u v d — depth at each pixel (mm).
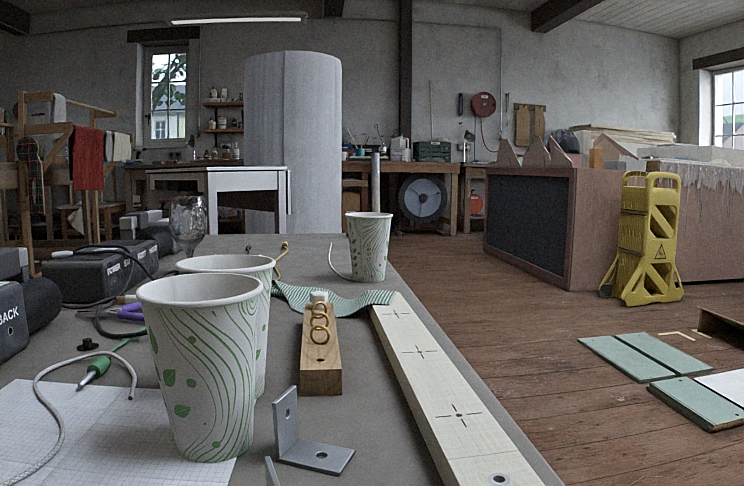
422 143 5575
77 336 486
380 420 343
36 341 460
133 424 314
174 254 1027
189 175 1999
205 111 5634
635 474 1067
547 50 6058
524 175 3646
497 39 5952
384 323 510
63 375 384
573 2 4842
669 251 2607
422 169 5408
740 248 3106
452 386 356
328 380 379
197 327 253
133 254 718
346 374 425
